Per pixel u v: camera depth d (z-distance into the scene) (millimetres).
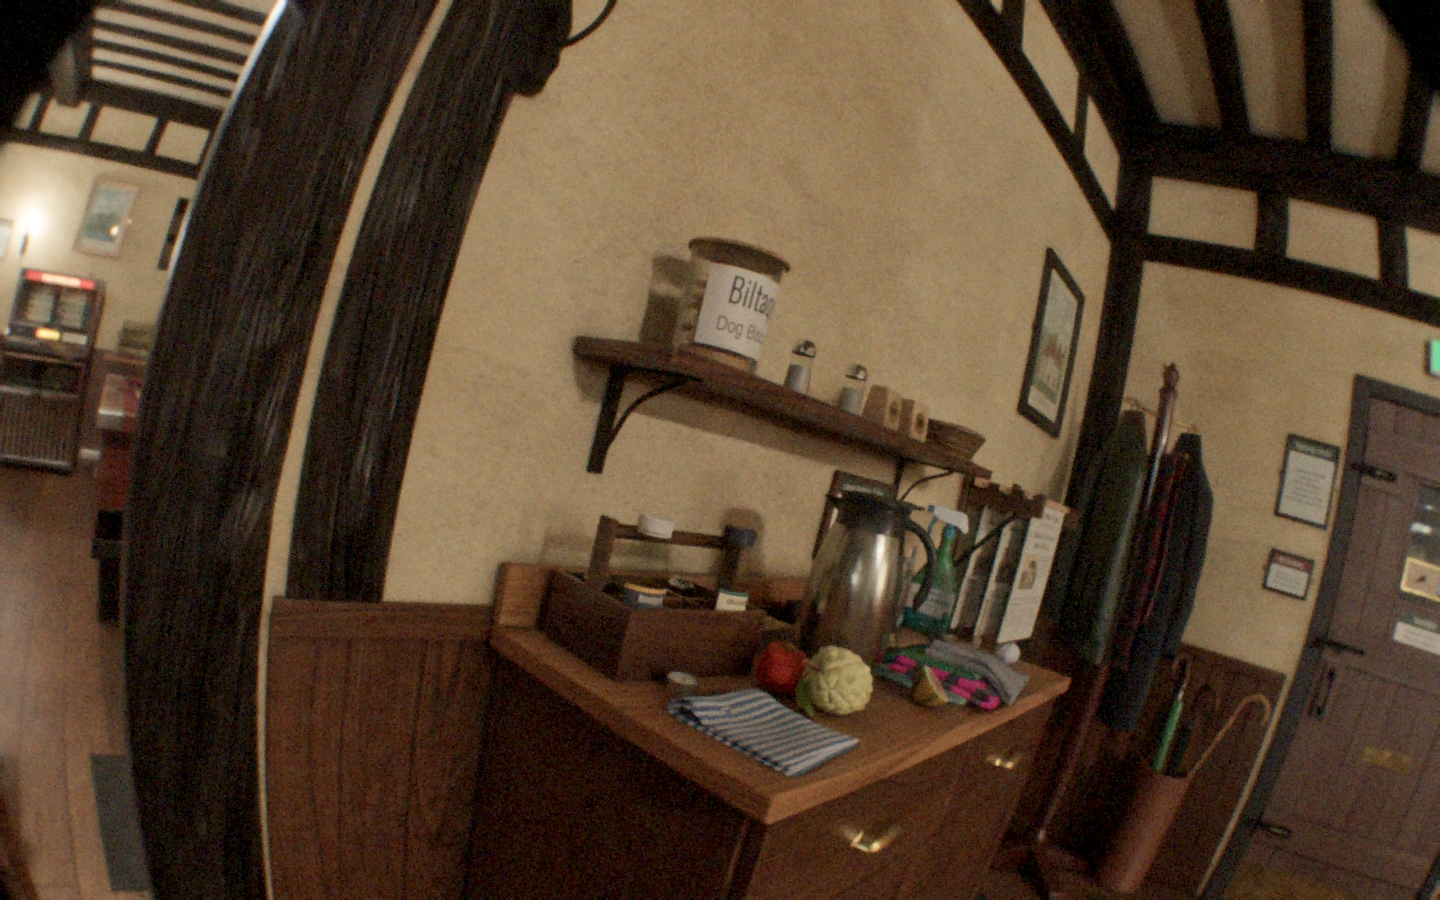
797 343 1051
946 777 986
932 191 1444
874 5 1159
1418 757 1635
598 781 777
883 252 1356
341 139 594
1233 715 2041
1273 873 1955
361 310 676
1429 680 1651
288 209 579
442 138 681
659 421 1045
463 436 821
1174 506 2176
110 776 1303
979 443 1465
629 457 1020
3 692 1298
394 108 637
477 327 798
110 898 929
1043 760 2670
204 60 3150
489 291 796
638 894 726
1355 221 1914
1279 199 2131
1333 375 2023
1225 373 2326
